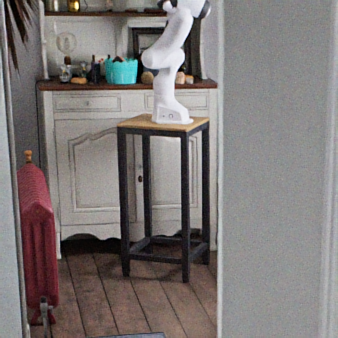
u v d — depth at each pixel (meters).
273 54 0.953
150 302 5.226
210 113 5.826
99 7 5.848
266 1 0.936
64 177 5.736
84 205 5.827
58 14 5.666
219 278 1.049
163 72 5.371
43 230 4.571
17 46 5.846
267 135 0.979
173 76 5.358
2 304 3.124
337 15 0.951
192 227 6.033
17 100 5.945
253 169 0.988
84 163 5.743
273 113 0.972
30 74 5.915
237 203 0.998
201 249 5.697
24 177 5.063
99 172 5.782
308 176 0.998
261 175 0.992
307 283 1.037
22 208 4.578
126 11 5.800
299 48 0.954
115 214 5.884
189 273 5.527
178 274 5.674
